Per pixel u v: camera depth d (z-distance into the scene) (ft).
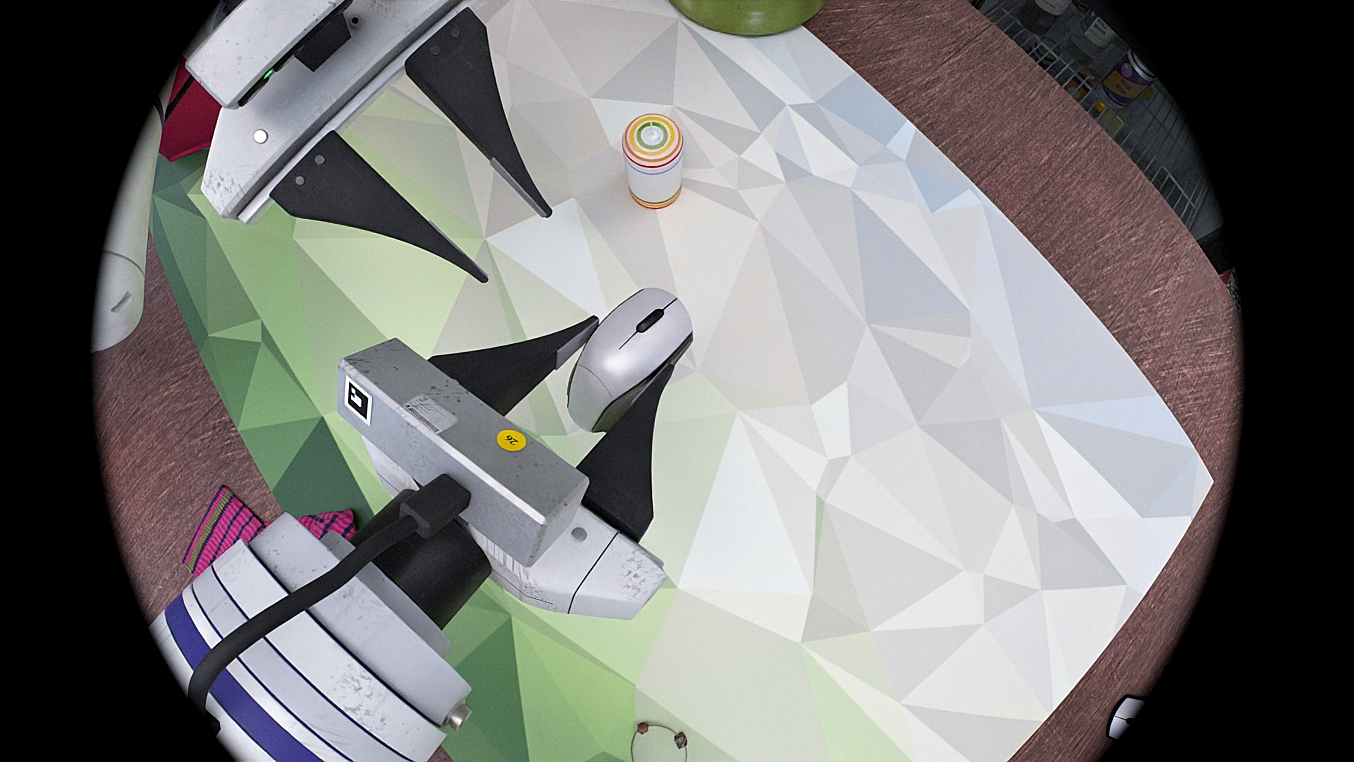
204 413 1.386
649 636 1.262
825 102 1.553
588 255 1.460
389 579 0.509
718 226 1.473
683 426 1.363
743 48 1.595
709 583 1.286
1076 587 1.263
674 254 1.458
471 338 1.417
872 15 1.628
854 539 1.302
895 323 1.412
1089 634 1.237
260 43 0.479
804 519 1.314
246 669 0.370
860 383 1.381
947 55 1.596
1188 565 1.262
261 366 1.409
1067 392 1.368
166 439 1.372
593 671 1.247
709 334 1.411
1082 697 1.205
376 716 0.416
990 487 1.322
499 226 1.481
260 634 0.323
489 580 1.292
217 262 1.478
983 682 1.223
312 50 0.589
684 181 1.502
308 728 0.375
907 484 1.327
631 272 1.449
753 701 1.228
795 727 1.213
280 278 1.462
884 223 1.471
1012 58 1.597
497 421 0.538
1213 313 1.415
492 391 0.760
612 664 1.250
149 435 1.374
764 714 1.221
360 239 1.481
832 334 1.408
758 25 1.532
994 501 1.314
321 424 1.374
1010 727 1.196
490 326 1.423
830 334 1.408
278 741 0.355
